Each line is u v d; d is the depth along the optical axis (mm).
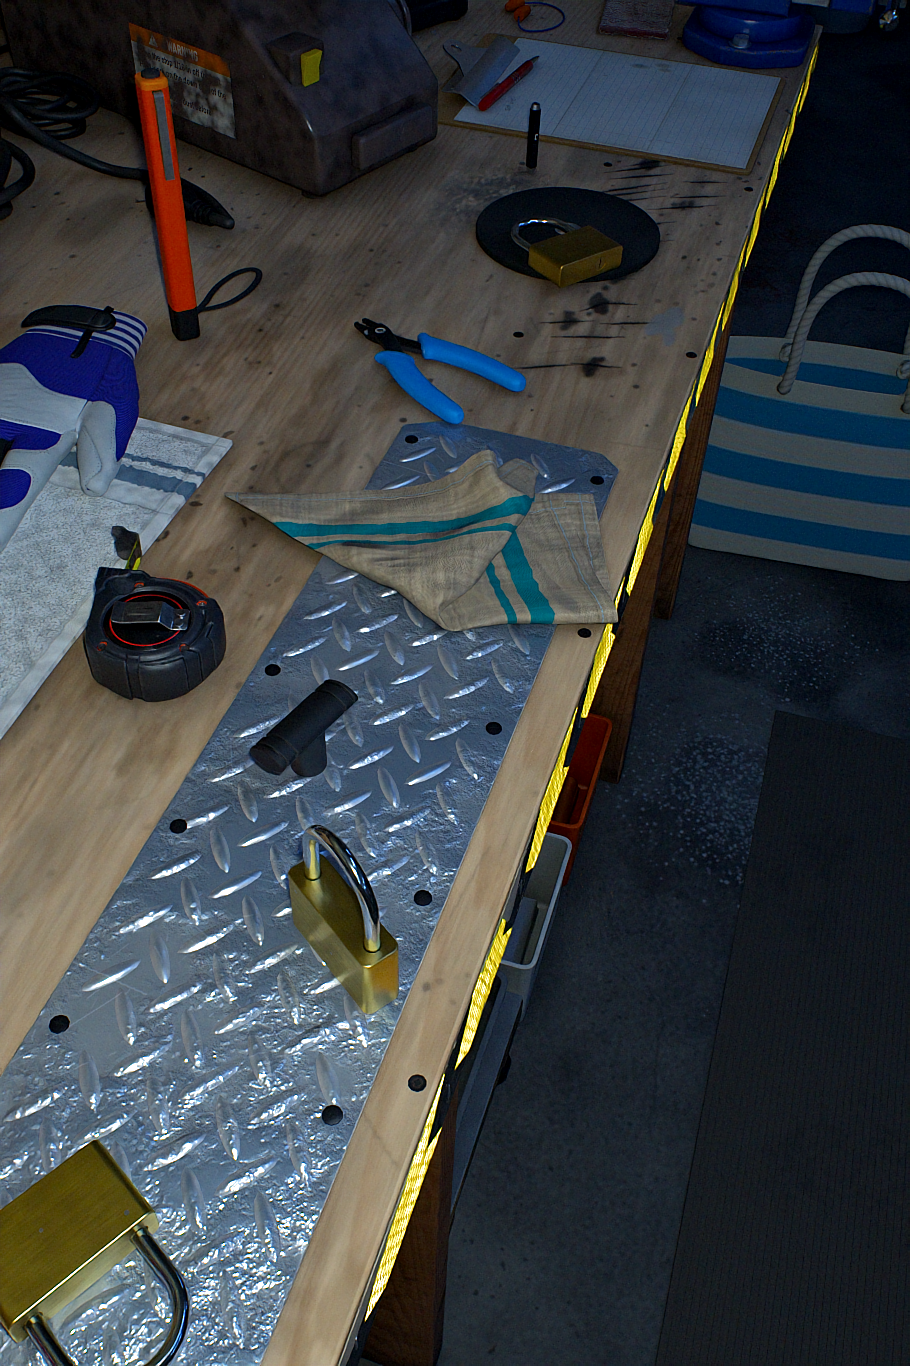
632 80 1283
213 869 622
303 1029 566
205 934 597
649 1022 1532
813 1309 1312
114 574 718
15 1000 573
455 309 985
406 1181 529
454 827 644
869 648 1980
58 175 1118
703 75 1297
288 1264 497
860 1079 1487
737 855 1704
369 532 788
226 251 1036
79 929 599
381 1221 511
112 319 904
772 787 1782
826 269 2781
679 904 1648
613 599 766
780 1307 1312
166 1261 484
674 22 1406
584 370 932
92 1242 482
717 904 1650
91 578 759
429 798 656
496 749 680
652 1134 1437
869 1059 1504
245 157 1109
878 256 2828
